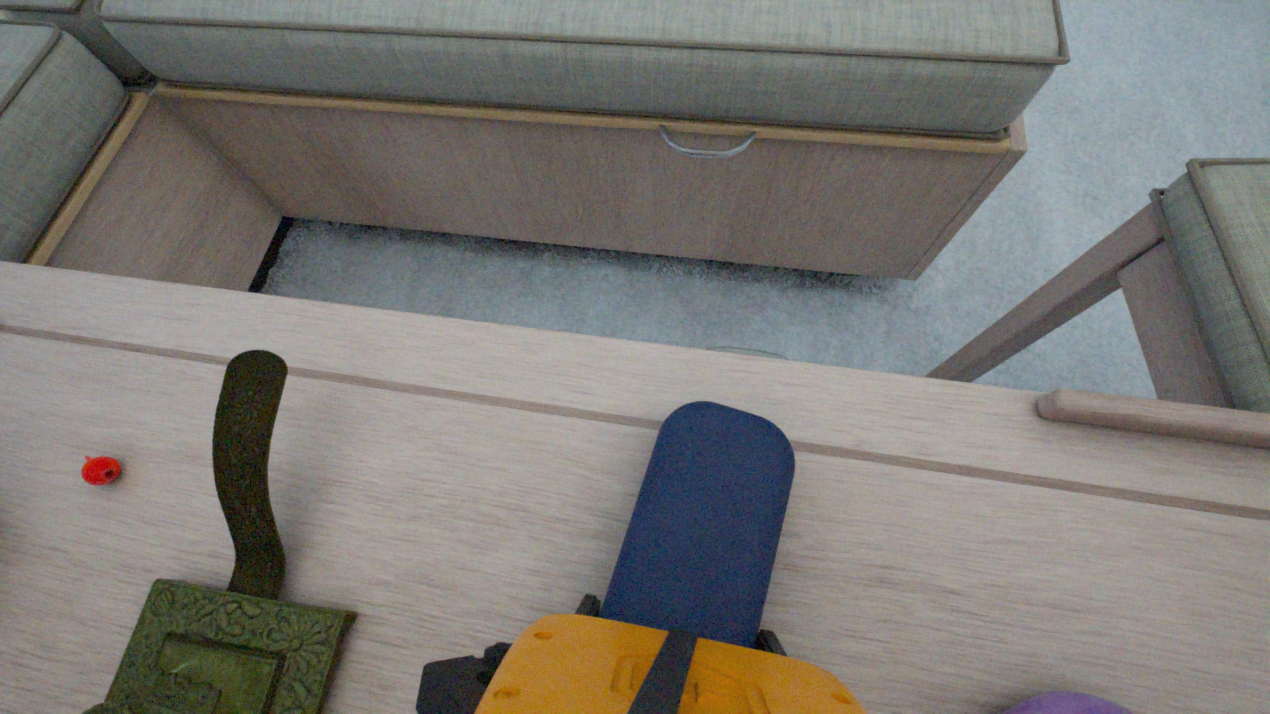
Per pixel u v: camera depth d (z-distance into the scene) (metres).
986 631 0.234
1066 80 0.999
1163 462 0.254
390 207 0.863
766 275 0.895
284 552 0.272
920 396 0.275
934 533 0.250
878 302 0.863
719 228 0.765
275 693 0.235
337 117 0.691
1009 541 0.246
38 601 0.274
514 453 0.282
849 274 0.882
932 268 0.877
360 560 0.268
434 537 0.269
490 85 0.581
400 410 0.296
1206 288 0.357
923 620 0.238
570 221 0.812
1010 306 0.841
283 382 0.242
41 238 0.606
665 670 0.128
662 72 0.529
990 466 0.259
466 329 0.312
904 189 0.635
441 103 0.633
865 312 0.858
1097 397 0.250
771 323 0.864
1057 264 0.861
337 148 0.749
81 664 0.260
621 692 0.125
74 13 0.618
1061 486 0.253
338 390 0.304
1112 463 0.255
